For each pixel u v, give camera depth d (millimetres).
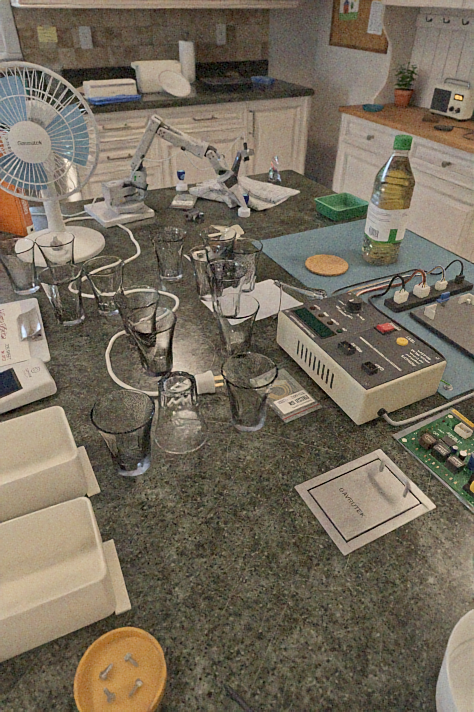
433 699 441
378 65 3155
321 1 3455
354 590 520
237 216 1362
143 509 596
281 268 1113
